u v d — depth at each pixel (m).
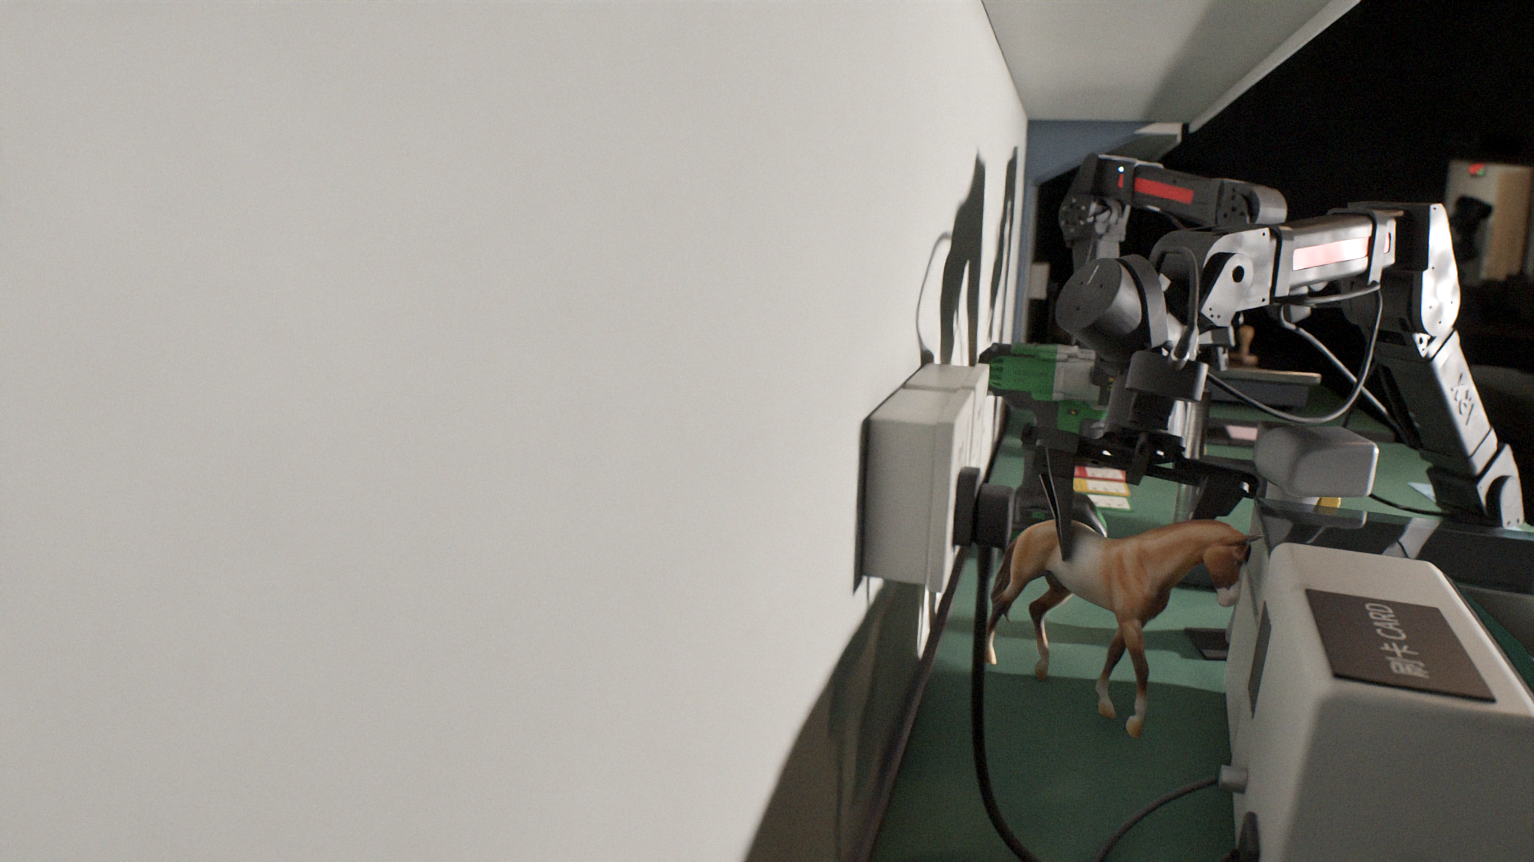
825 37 0.292
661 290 0.191
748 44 0.226
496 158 0.132
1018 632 0.755
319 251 0.101
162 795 0.085
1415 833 0.338
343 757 0.111
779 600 0.301
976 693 0.477
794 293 0.285
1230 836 0.493
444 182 0.121
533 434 0.148
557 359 0.153
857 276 0.370
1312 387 2.020
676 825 0.228
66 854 0.074
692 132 0.198
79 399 0.074
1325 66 8.392
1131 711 0.631
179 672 0.087
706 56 0.202
